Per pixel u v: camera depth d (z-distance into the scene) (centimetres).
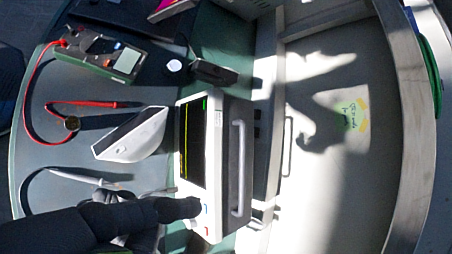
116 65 28.0
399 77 9.3
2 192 46.3
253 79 55.4
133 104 33.5
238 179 29.0
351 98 36.7
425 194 7.1
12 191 17.1
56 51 20.6
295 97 48.8
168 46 38.0
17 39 49.6
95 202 6.3
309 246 37.1
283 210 45.6
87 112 27.7
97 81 28.7
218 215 27.5
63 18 22.1
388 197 27.2
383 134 30.4
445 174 19.5
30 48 56.5
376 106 32.1
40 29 58.0
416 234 6.7
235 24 51.7
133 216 6.9
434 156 7.2
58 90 23.8
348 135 36.4
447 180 18.9
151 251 6.7
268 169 45.9
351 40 36.9
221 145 28.3
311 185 41.2
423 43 9.0
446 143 20.2
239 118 32.2
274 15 52.0
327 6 42.1
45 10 56.7
